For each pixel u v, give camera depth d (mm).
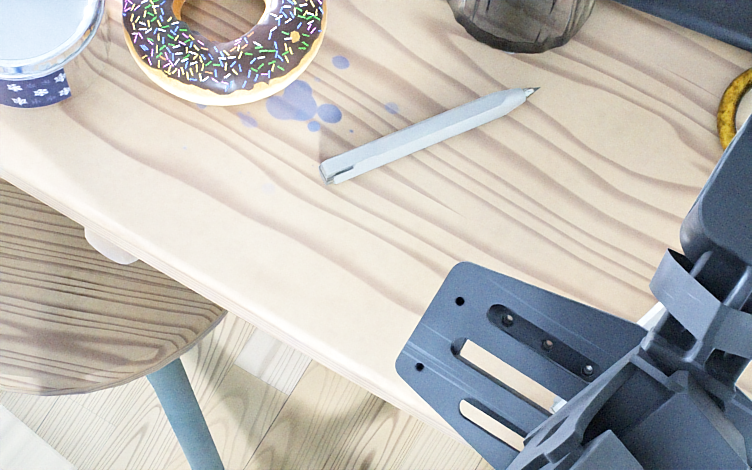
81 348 943
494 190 697
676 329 394
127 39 694
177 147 696
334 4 730
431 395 434
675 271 391
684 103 722
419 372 434
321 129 704
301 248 681
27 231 971
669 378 357
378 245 683
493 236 689
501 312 442
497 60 724
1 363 936
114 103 703
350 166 685
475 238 688
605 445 317
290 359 1425
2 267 960
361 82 715
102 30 685
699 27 729
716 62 732
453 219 691
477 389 431
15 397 1393
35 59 654
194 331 955
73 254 967
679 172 707
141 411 1396
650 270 687
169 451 1383
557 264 685
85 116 699
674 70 728
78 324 949
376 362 662
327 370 1423
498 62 723
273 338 1431
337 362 666
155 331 951
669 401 350
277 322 668
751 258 371
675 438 350
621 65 727
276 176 693
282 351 1427
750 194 376
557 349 439
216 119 703
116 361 941
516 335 441
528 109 715
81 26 662
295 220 686
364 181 695
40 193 694
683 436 350
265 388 1412
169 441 1387
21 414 1387
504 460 431
